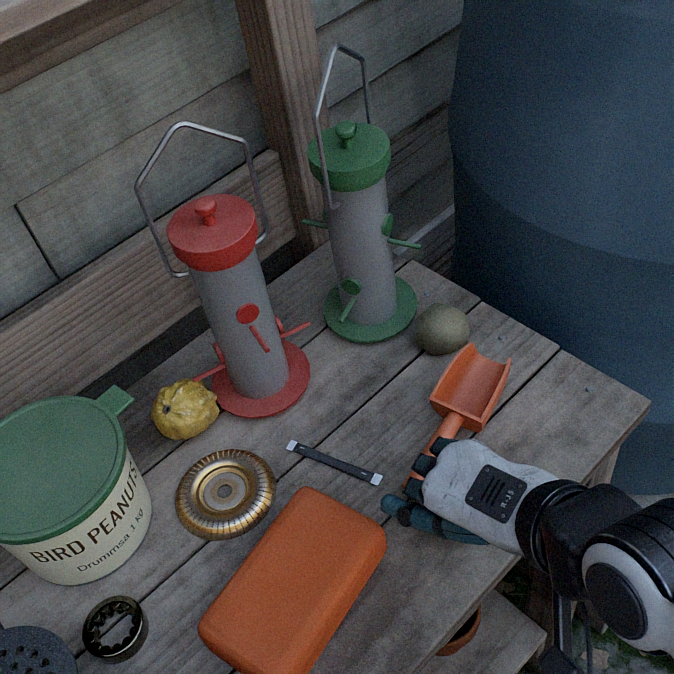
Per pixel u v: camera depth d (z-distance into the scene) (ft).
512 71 2.571
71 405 2.411
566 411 2.619
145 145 2.902
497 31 2.580
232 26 2.903
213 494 2.558
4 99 2.443
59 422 2.370
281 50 2.679
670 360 2.949
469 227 3.292
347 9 3.253
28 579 2.453
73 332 2.784
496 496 1.788
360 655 2.161
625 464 3.606
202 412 2.627
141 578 2.405
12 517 2.159
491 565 2.288
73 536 2.185
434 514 1.970
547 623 3.982
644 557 1.345
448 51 3.914
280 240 3.343
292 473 2.593
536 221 2.772
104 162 2.815
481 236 3.196
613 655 4.657
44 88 2.515
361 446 2.630
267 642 2.055
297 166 3.041
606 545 1.411
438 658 4.014
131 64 2.689
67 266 2.889
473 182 3.023
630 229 2.554
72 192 2.777
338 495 2.514
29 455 2.299
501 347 2.844
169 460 2.694
